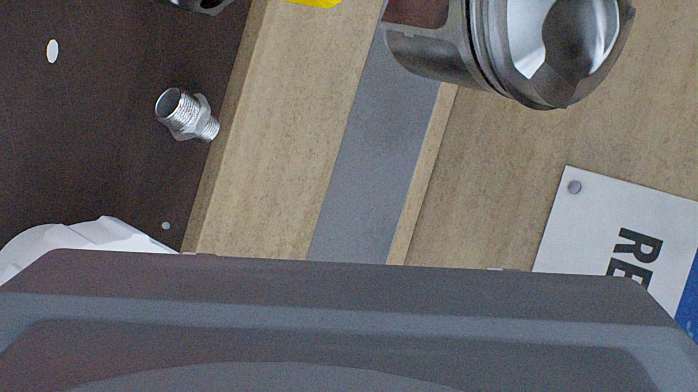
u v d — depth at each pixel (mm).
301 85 630
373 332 114
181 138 571
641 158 533
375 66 660
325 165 667
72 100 532
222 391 53
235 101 599
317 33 628
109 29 537
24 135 517
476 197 609
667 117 526
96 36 532
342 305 118
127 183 573
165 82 573
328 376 55
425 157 624
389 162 637
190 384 54
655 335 114
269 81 609
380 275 131
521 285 129
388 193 633
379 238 633
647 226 520
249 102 602
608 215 538
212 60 594
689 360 114
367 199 646
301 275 130
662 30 536
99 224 501
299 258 674
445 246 620
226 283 125
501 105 606
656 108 532
